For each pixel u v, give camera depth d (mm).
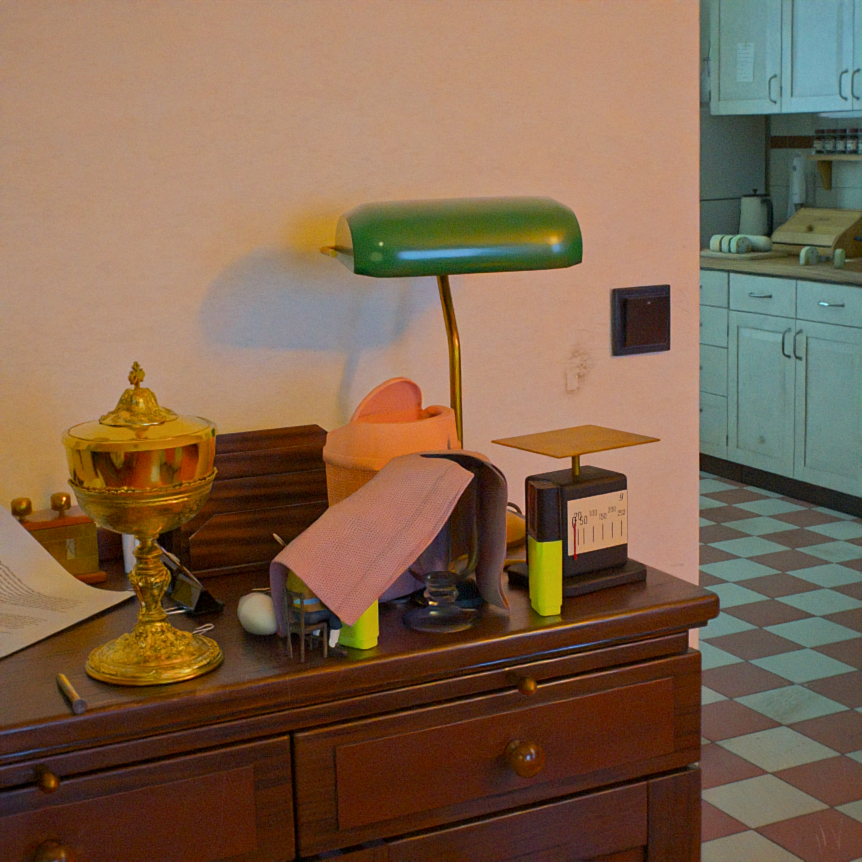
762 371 5828
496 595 1354
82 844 1181
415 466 1290
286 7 1606
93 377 1576
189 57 1569
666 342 1866
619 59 1791
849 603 4551
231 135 1601
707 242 6462
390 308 1710
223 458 1559
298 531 1536
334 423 1701
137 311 1586
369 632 1276
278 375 1664
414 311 1723
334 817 1277
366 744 1278
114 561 1573
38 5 1497
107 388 1584
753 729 3621
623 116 1804
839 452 5486
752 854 2997
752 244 5990
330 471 1460
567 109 1770
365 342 1702
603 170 1803
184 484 1191
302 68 1624
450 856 1333
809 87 5790
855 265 5518
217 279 1618
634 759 1401
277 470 1584
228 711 1210
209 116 1588
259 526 1519
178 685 1207
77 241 1548
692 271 1879
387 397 1471
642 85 1809
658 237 1850
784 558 5046
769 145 6545
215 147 1595
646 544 1909
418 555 1269
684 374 1896
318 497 1574
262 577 1500
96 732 1164
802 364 5614
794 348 5594
